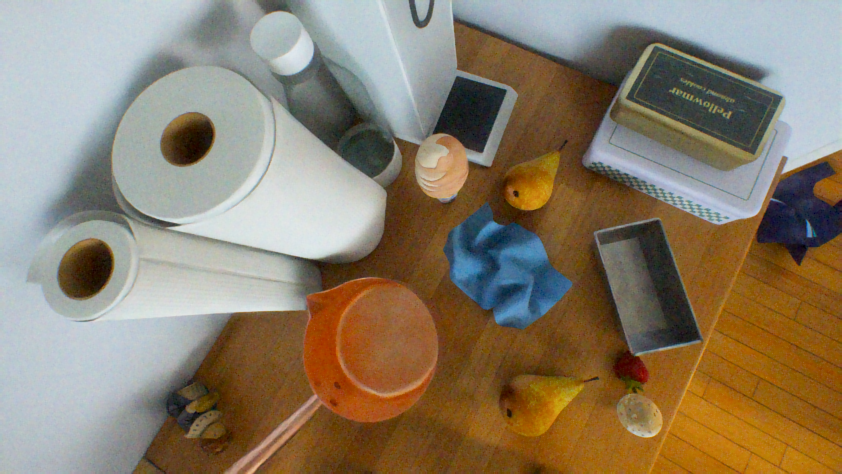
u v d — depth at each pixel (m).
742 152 0.371
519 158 0.503
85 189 0.266
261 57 0.264
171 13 0.262
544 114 0.512
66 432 0.353
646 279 0.454
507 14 0.508
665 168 0.420
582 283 0.462
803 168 1.339
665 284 0.429
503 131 0.508
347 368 0.468
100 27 0.230
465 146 0.490
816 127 0.424
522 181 0.432
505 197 0.457
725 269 0.448
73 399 0.342
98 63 0.238
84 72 0.233
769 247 1.298
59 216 0.260
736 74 0.388
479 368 0.455
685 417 1.220
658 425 0.370
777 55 0.372
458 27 0.555
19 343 0.276
